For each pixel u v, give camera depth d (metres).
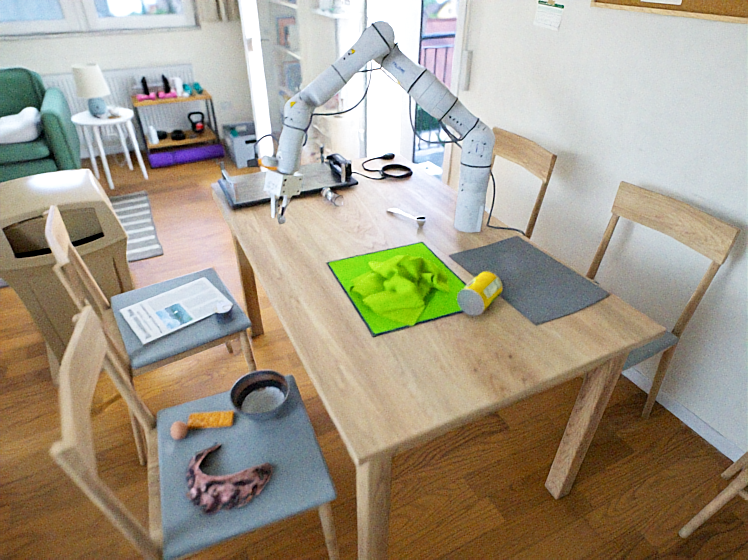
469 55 2.452
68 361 0.939
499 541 1.490
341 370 1.059
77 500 1.596
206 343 1.588
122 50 3.963
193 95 4.020
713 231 1.462
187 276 1.878
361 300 1.265
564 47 1.951
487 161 1.440
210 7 3.965
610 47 1.770
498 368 1.067
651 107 1.688
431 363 1.079
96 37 3.842
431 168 4.028
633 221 1.695
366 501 1.055
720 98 1.484
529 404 1.942
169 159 4.014
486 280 1.212
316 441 1.250
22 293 1.778
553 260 1.437
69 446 0.778
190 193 3.616
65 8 3.688
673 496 1.616
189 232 3.115
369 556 1.195
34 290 1.790
